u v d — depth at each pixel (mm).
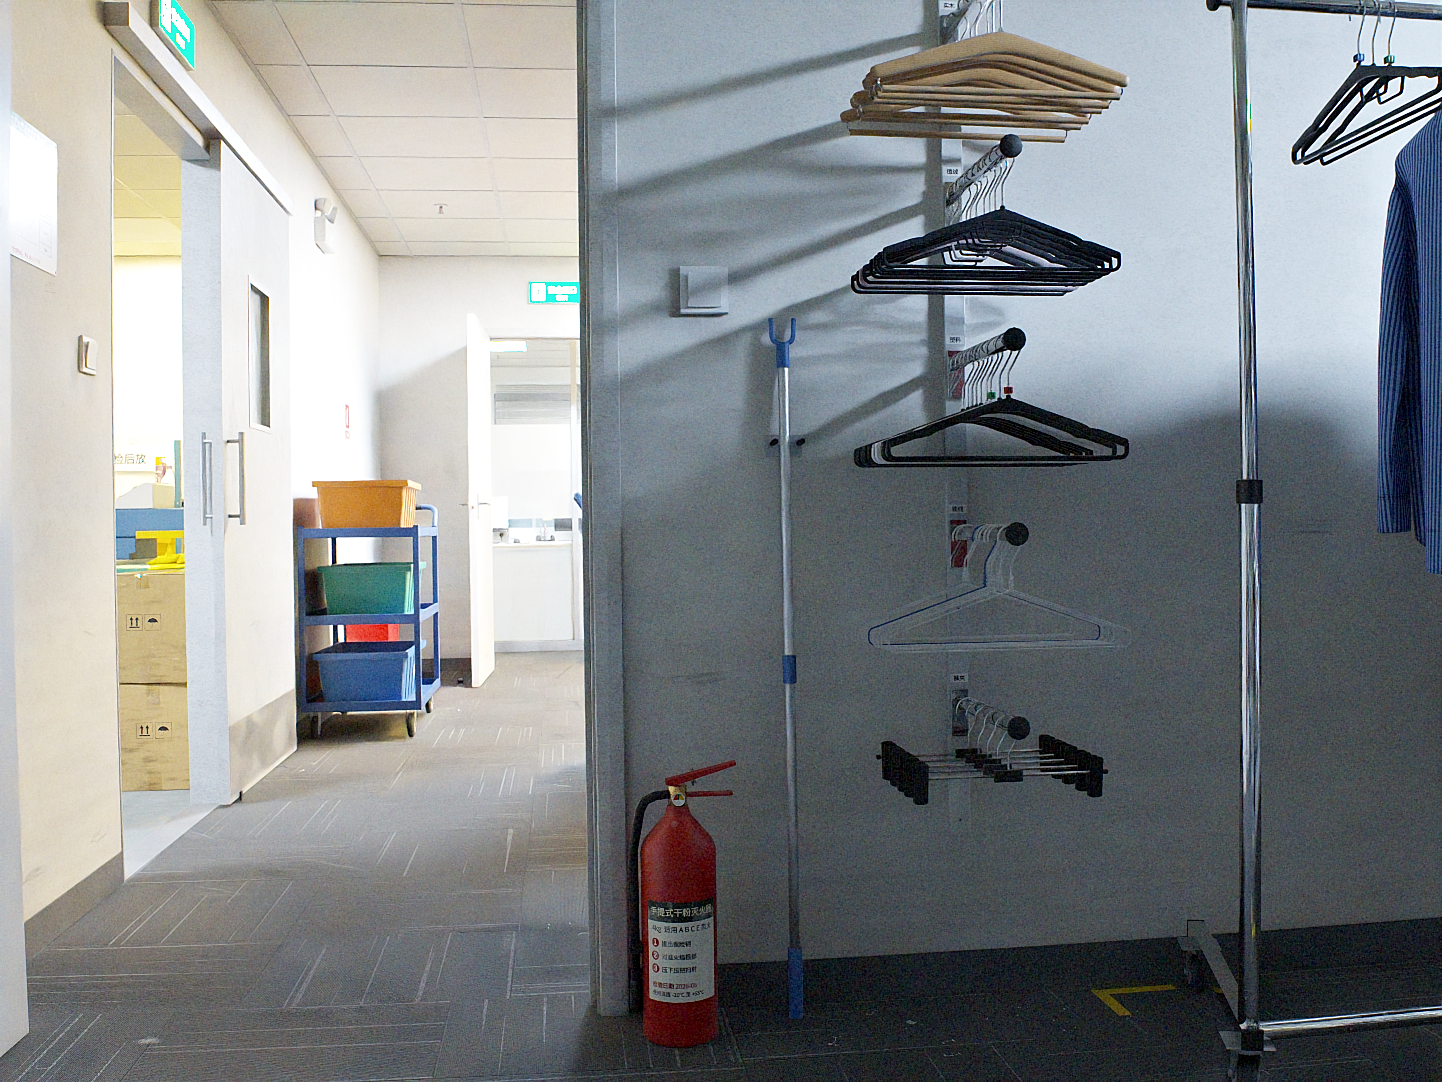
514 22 4378
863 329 2410
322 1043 2227
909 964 2428
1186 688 2490
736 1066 2122
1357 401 2526
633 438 2363
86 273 3079
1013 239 2178
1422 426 2095
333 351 6476
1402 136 2534
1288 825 2517
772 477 2393
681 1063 2137
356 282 7223
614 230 2340
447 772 4757
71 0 2966
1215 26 2486
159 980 2541
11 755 2210
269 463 4812
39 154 2781
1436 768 2554
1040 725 2457
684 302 2363
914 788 2131
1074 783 2281
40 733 2769
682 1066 2125
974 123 2284
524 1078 2082
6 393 2212
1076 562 2462
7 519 2212
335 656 5532
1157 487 2479
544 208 6979
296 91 5020
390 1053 2184
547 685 7377
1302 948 2521
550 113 5368
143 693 4433
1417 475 2174
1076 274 2190
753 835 2395
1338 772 2529
